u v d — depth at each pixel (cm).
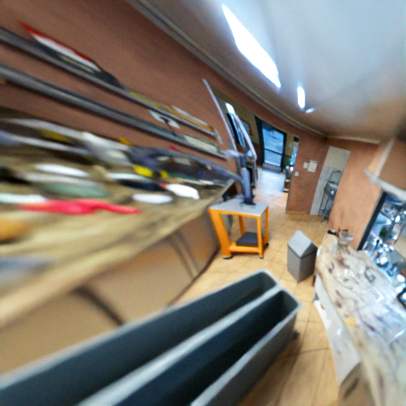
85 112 179.8
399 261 211.4
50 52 161.0
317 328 142.1
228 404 81.8
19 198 103.3
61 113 178.6
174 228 105.7
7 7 161.3
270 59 83.4
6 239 87.9
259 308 82.2
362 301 119.4
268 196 363.6
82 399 75.1
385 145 112.5
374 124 95.9
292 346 120.8
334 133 221.4
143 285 100.2
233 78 190.7
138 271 96.5
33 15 163.1
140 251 91.2
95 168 138.2
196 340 65.7
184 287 125.4
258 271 95.7
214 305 84.2
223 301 86.7
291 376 109.7
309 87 80.4
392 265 183.2
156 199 120.8
